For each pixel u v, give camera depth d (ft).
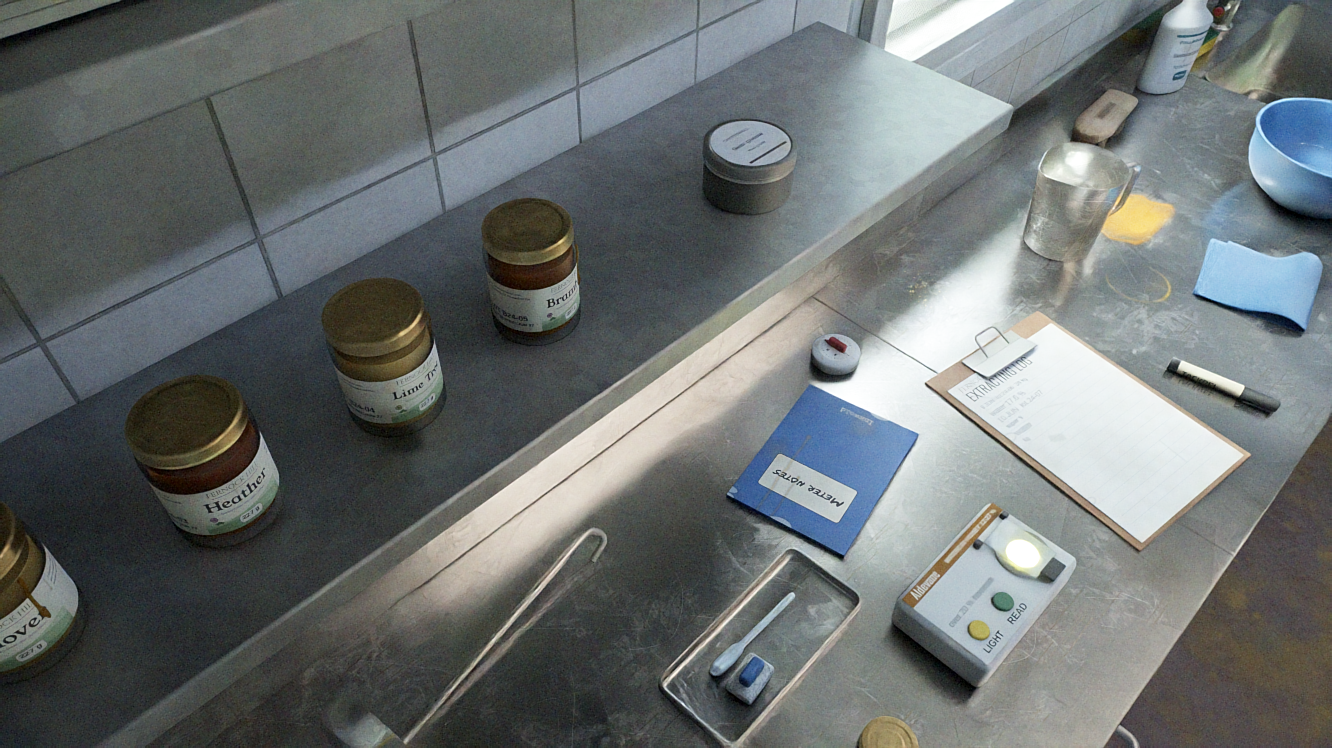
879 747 2.786
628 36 2.758
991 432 3.877
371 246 2.483
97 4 1.101
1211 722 6.073
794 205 2.627
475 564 3.425
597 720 3.041
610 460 3.760
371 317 1.889
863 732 2.816
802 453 3.775
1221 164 5.245
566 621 3.277
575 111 2.764
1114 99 5.403
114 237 1.979
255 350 2.210
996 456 3.809
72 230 1.910
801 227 2.561
